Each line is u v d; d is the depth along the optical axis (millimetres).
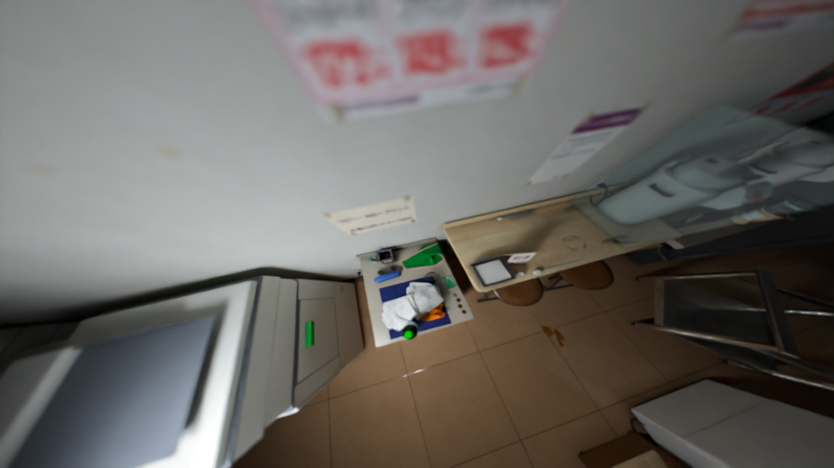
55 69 163
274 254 674
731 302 1237
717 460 732
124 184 279
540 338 1319
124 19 148
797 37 339
